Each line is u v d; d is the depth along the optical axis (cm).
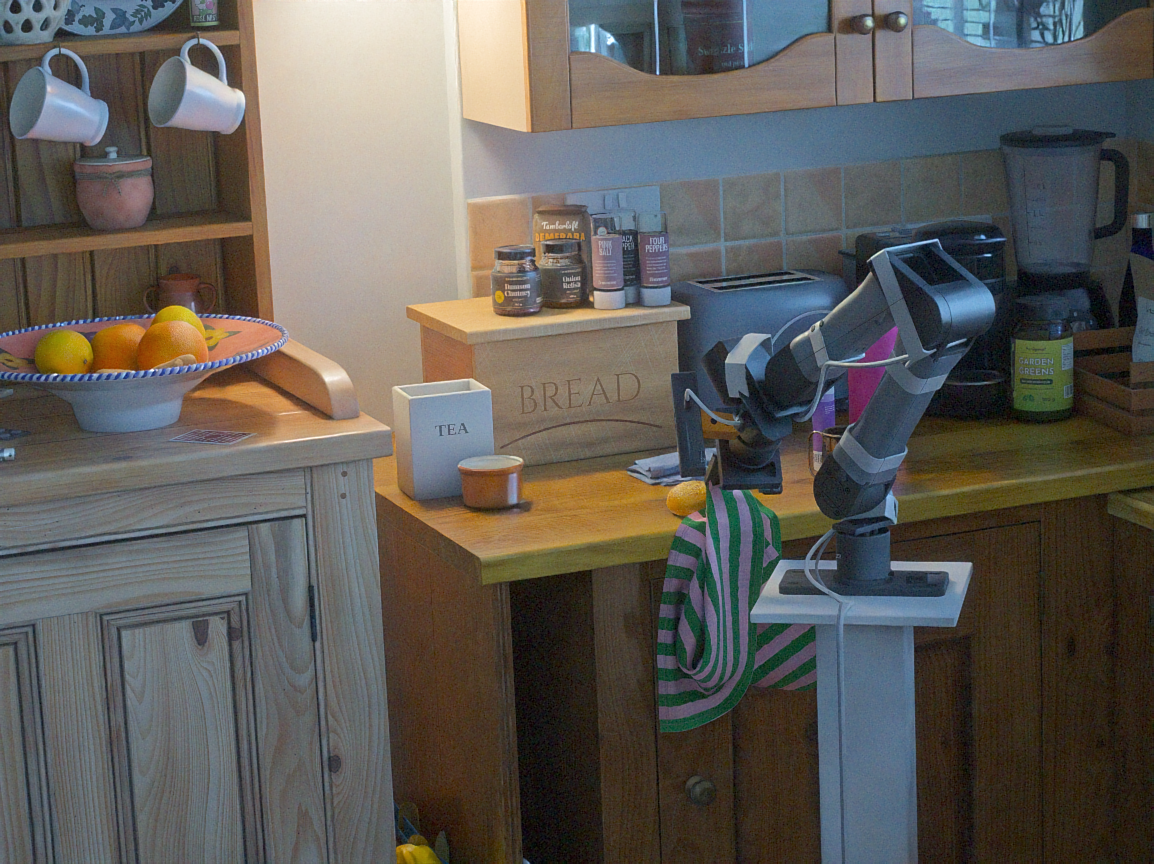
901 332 301.7
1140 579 363.1
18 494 323.6
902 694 316.0
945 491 353.2
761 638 347.8
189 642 338.0
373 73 391.8
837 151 416.7
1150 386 394.3
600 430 379.4
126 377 328.7
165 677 337.7
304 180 390.8
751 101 380.2
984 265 388.5
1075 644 369.0
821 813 321.2
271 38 385.3
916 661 361.0
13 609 328.0
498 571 331.8
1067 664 369.1
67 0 359.3
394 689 379.2
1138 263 396.9
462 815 358.0
